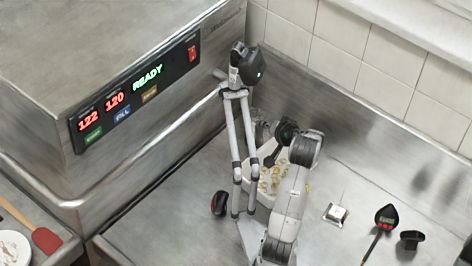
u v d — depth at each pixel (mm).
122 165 1499
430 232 1728
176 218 1722
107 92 1385
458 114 1511
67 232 1678
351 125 1749
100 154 1502
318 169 1855
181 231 1696
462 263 1541
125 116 1486
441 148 1582
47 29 1482
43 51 1432
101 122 1422
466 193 1610
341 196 1795
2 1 1543
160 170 1785
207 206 1752
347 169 1860
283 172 1840
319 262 1652
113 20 1514
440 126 1569
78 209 1551
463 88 1458
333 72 1708
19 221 1694
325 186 1816
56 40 1458
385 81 1603
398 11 1446
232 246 1672
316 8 1616
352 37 1592
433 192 1688
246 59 1477
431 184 1675
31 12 1520
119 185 1648
